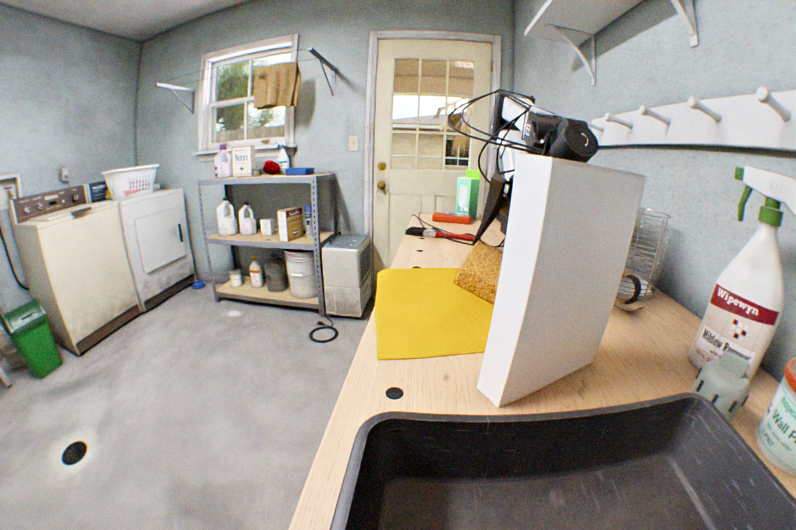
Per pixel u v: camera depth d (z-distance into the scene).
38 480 0.350
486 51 1.793
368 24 1.767
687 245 0.459
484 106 1.916
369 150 2.037
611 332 0.378
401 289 0.510
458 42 1.785
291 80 1.714
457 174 2.071
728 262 0.347
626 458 0.173
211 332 1.680
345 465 0.189
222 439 0.943
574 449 0.171
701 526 0.093
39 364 0.760
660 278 0.541
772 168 0.241
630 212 0.248
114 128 1.752
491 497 0.163
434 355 0.335
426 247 0.763
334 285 1.942
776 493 0.060
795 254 0.205
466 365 0.320
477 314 0.434
